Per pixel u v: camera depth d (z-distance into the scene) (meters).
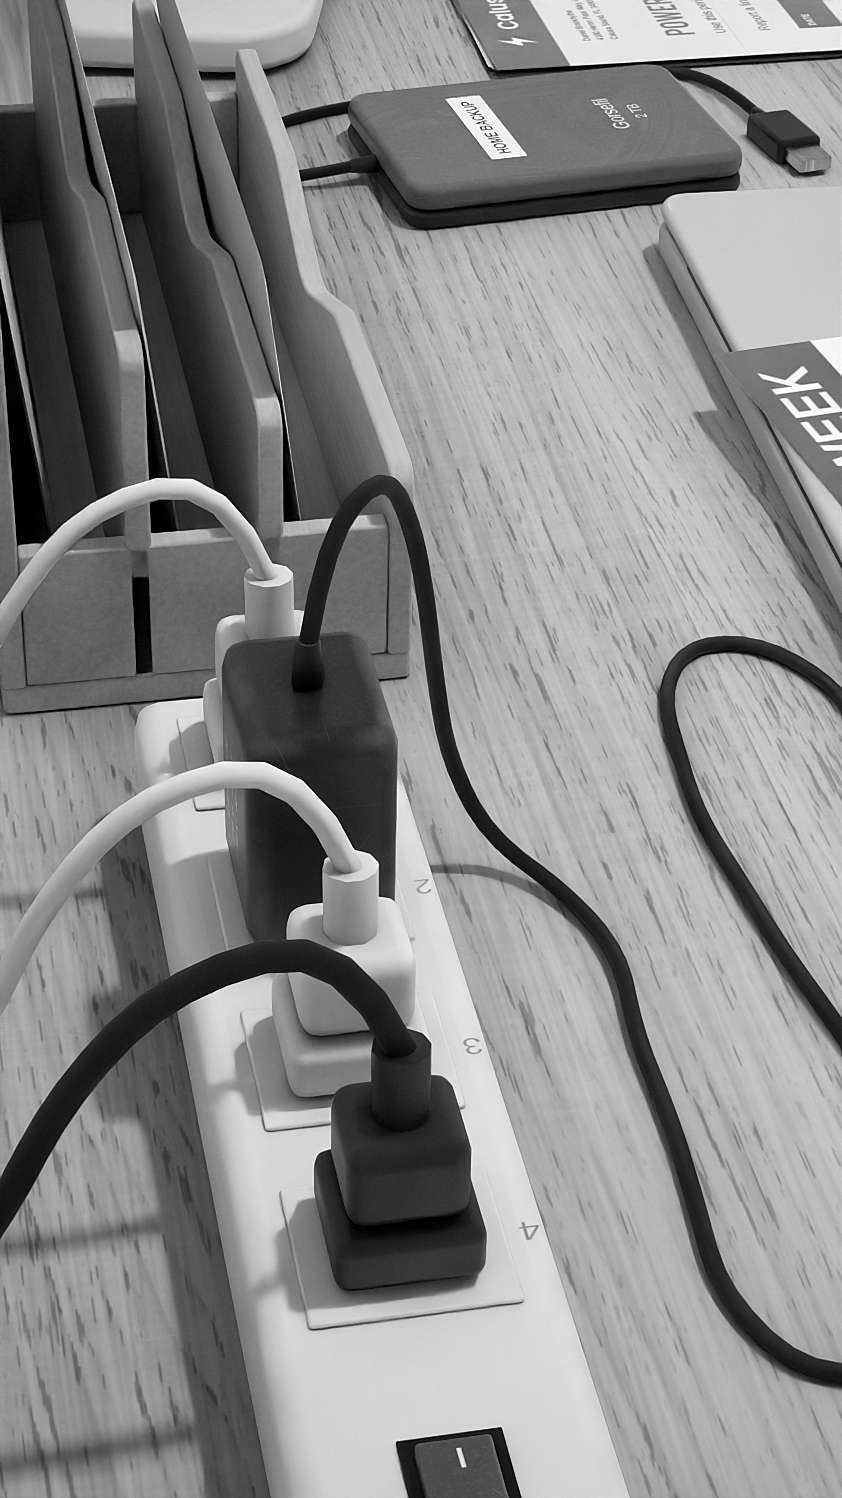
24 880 0.647
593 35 1.045
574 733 0.697
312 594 0.550
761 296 0.845
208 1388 0.527
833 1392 0.529
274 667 0.565
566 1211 0.566
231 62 1.008
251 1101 0.543
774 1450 0.518
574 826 0.667
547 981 0.622
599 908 0.642
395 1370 0.489
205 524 0.756
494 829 0.646
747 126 0.978
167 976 0.621
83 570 0.678
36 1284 0.547
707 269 0.859
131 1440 0.517
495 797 0.675
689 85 1.018
